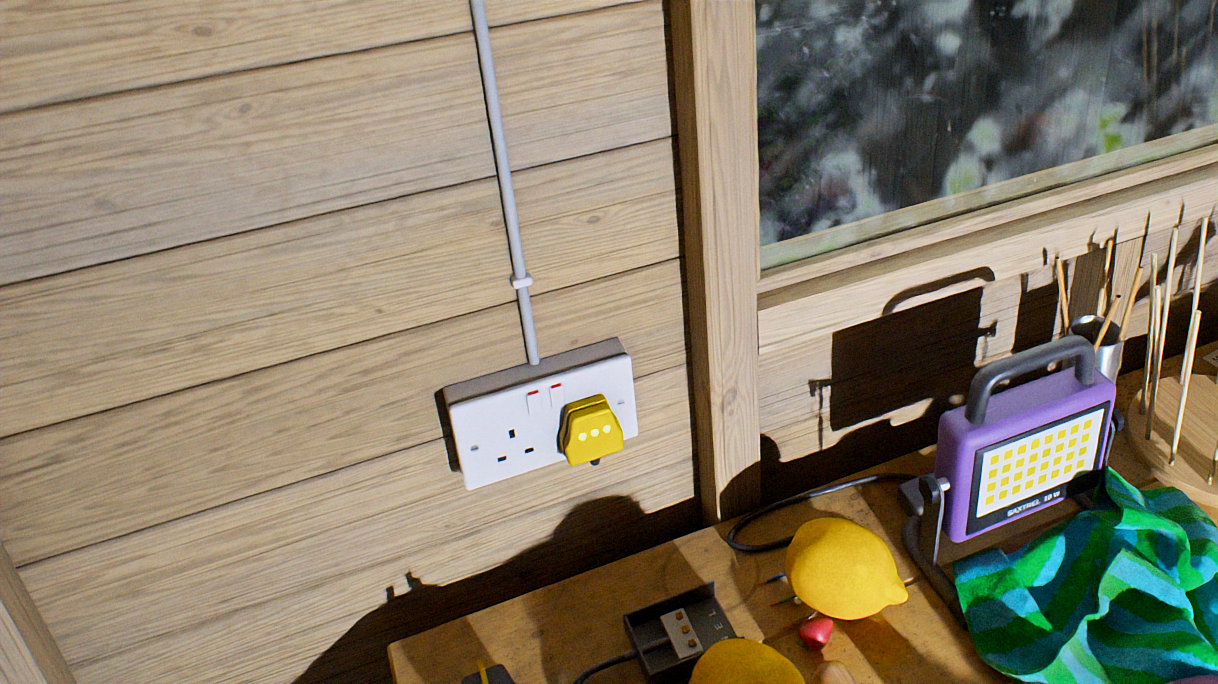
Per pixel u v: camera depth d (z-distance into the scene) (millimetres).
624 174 806
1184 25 2118
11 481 713
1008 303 1064
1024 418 835
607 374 847
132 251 678
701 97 752
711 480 952
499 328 822
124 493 752
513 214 773
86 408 712
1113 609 844
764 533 948
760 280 885
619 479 948
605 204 811
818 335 908
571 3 727
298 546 835
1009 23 1933
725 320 856
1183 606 836
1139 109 2191
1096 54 2057
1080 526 901
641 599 889
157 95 642
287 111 679
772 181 1841
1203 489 960
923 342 1037
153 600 802
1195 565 847
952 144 2011
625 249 838
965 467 828
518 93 740
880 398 1048
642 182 816
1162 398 1067
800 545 853
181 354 723
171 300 703
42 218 646
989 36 1917
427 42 698
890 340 1016
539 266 812
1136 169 1031
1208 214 1062
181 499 773
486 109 735
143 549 778
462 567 918
